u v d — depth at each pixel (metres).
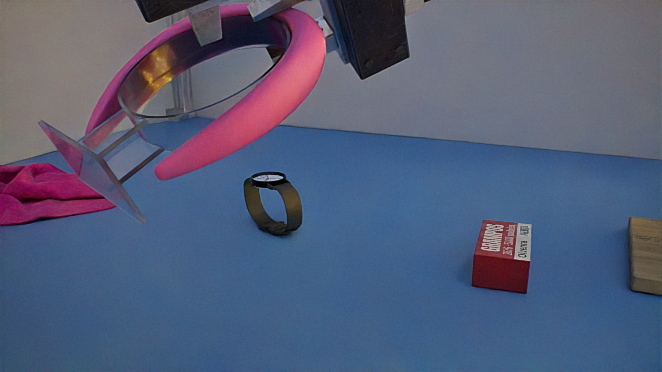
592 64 0.862
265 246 0.560
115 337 0.405
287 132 1.077
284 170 0.824
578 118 0.893
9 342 0.399
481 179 0.768
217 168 0.839
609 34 0.840
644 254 0.493
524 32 0.893
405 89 1.007
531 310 0.435
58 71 0.945
